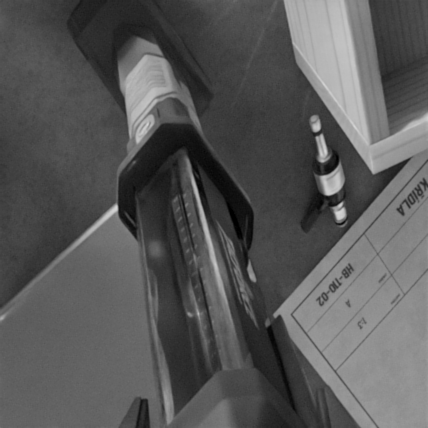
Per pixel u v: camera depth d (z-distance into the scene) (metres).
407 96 0.409
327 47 0.417
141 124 0.380
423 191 0.574
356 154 0.557
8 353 0.551
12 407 0.566
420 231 0.585
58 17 0.492
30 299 0.541
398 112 0.399
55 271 0.537
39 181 0.525
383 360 0.618
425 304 0.607
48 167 0.523
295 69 0.529
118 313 0.555
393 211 0.575
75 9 0.477
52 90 0.507
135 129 0.393
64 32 0.496
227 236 0.305
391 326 0.608
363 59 0.367
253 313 0.267
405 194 0.572
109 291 0.549
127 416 0.210
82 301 0.548
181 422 0.206
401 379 0.627
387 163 0.387
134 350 0.567
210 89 0.481
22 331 0.548
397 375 0.625
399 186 0.569
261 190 0.554
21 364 0.556
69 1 0.490
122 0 0.468
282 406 0.209
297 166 0.553
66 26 0.481
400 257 0.589
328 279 0.585
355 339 0.607
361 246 0.580
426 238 0.588
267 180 0.552
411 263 0.593
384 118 0.379
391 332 0.610
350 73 0.381
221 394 0.200
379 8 0.423
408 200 0.574
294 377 0.251
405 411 0.639
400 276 0.595
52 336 0.553
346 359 0.611
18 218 0.531
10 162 0.517
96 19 0.471
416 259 0.592
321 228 0.572
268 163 0.548
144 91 0.412
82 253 0.536
